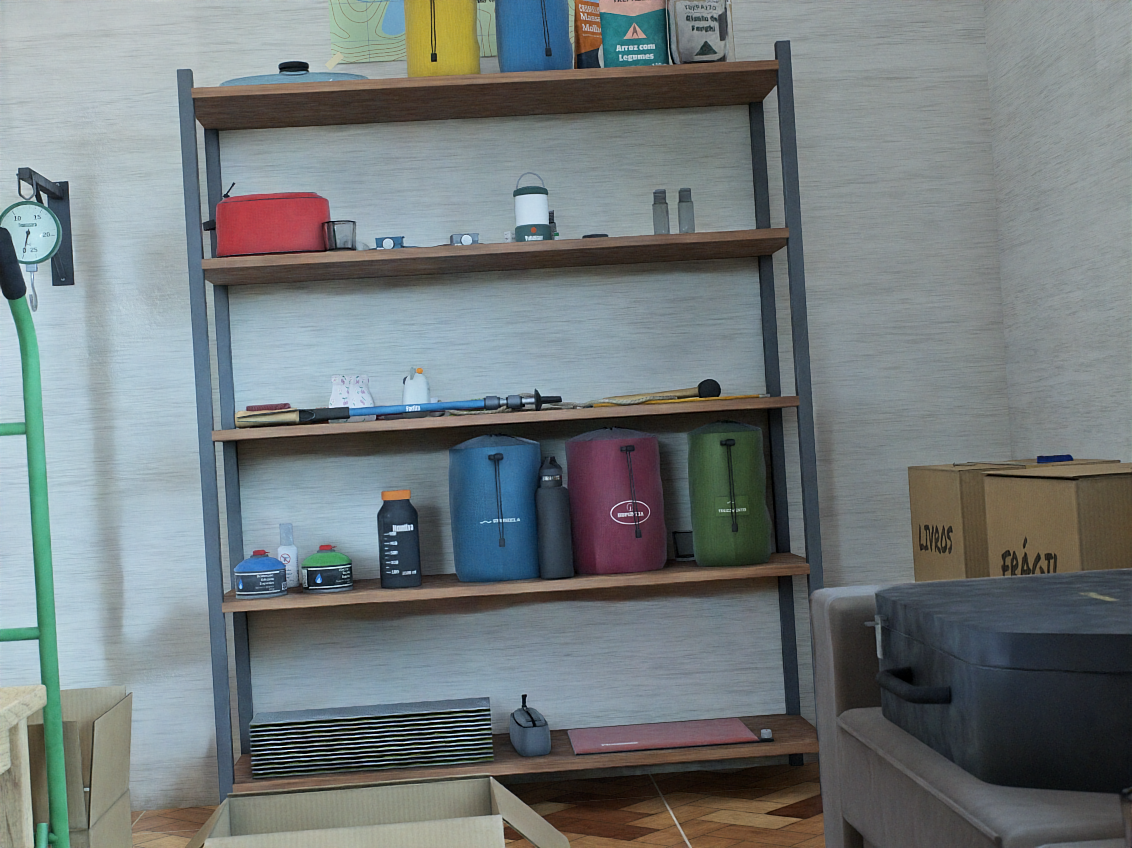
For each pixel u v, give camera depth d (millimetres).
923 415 4185
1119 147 3409
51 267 4061
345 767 3748
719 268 4160
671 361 4150
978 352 4195
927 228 4191
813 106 4177
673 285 4153
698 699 4146
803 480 3764
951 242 4194
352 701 4097
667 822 3616
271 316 4095
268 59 4101
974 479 3208
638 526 3765
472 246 3725
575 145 4142
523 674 4122
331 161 4107
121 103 4080
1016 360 4117
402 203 4116
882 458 4178
